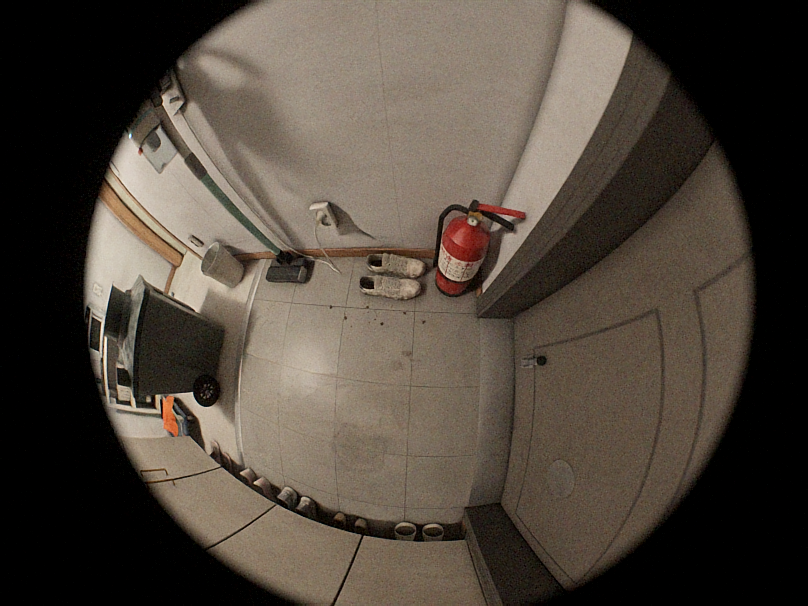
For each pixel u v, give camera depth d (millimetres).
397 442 598
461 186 498
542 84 177
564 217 242
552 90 170
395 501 483
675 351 97
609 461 145
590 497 127
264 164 369
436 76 214
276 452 528
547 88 179
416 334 757
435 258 716
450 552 225
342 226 686
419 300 808
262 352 709
